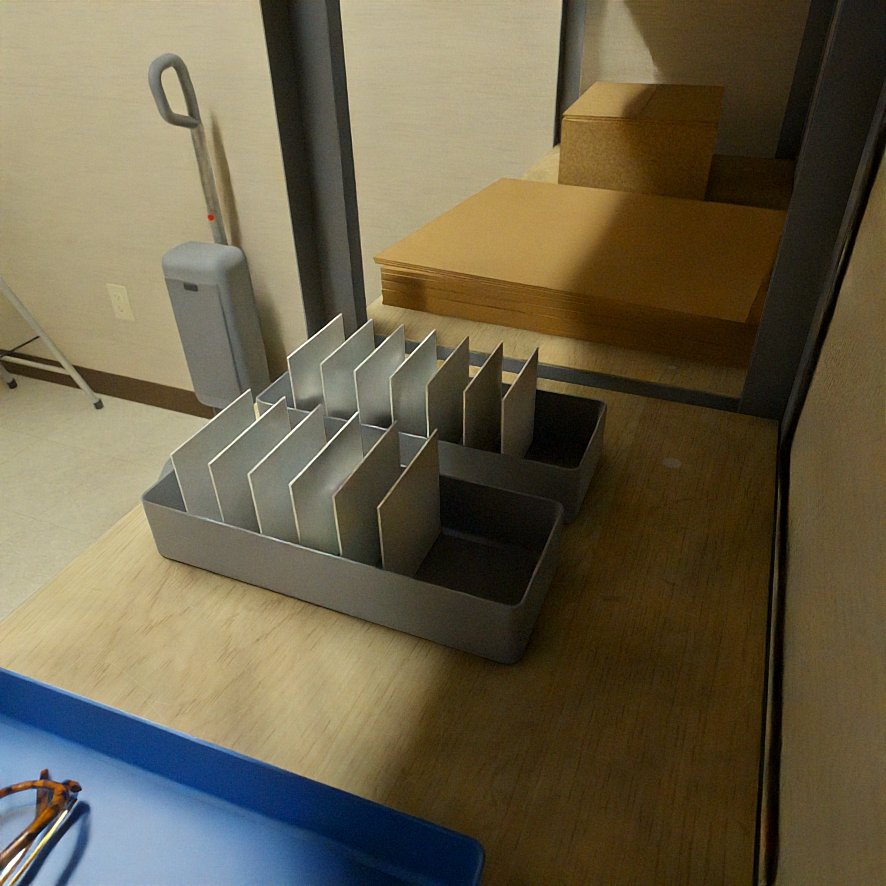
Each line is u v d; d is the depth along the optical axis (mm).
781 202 1111
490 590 459
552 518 463
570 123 1066
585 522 513
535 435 594
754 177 1226
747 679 403
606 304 708
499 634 399
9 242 2296
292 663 418
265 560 446
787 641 423
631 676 406
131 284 2191
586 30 1366
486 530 492
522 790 353
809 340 555
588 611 446
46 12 1790
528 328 764
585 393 658
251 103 1712
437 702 395
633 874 321
